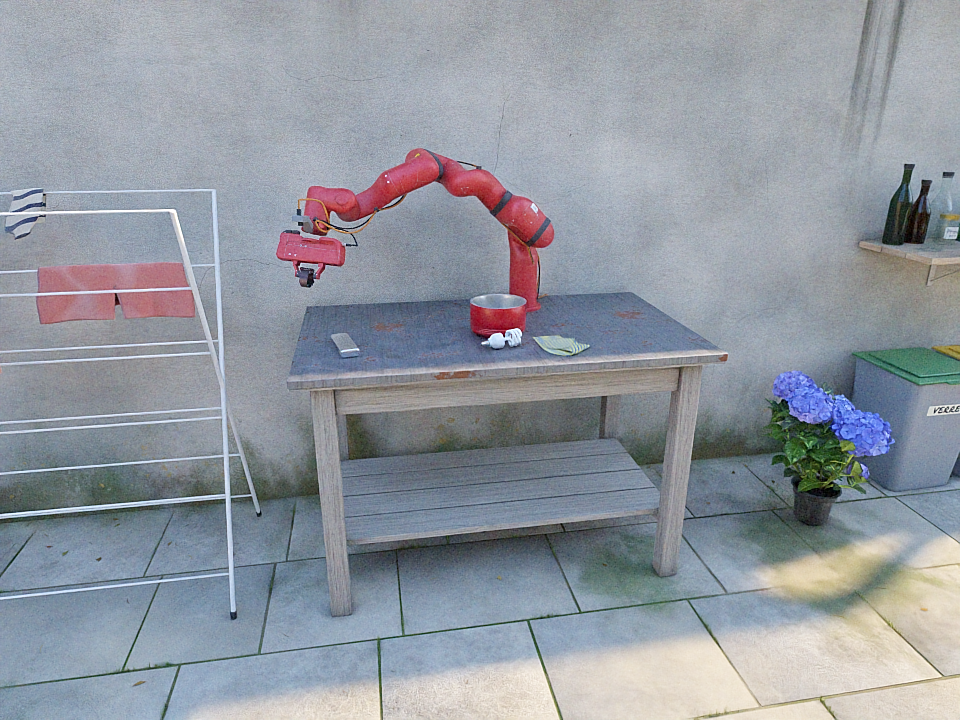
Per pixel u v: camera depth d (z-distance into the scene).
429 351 1.844
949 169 2.590
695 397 1.911
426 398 1.780
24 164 2.019
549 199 2.347
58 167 2.038
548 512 2.076
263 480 2.518
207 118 2.066
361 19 2.049
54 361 1.810
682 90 2.300
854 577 2.121
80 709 1.643
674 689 1.705
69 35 1.928
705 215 2.473
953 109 2.507
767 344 2.714
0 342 2.181
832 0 2.287
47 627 1.907
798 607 1.991
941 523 2.406
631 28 2.200
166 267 1.963
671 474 1.991
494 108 2.209
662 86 2.283
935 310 2.806
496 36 2.134
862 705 1.660
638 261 2.488
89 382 2.277
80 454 2.357
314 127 2.130
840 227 2.591
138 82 1.999
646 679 1.735
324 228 1.902
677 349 1.865
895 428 2.539
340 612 1.945
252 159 2.129
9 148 1.998
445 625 1.918
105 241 2.134
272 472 2.514
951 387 2.447
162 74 2.004
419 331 2.016
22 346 2.198
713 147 2.389
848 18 2.318
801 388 2.272
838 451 2.196
